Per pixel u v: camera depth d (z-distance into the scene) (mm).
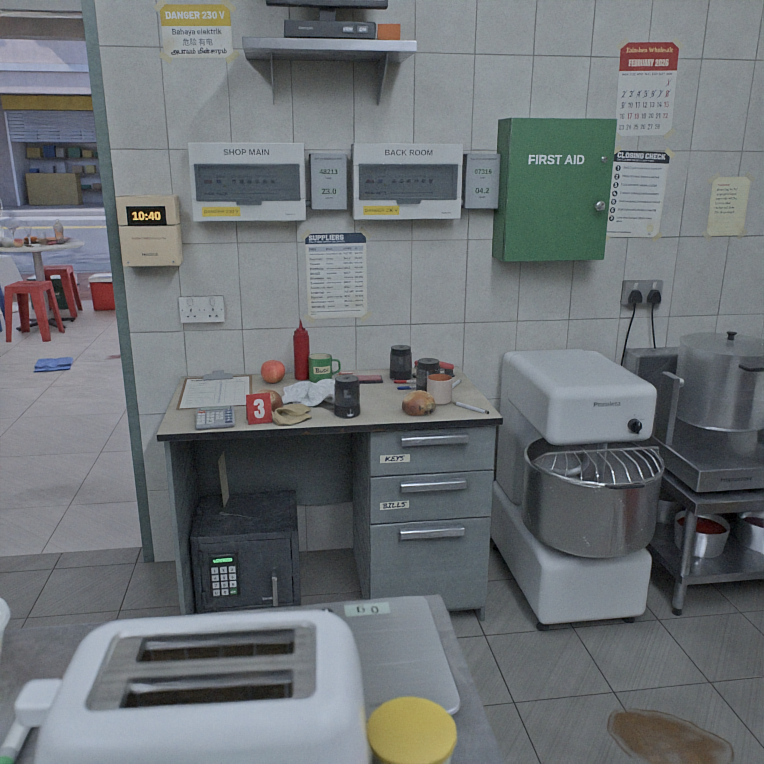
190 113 2266
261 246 2422
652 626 2355
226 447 2584
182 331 2472
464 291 2569
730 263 2680
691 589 2557
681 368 2417
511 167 2315
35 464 3580
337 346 2564
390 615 948
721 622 2376
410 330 2586
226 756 542
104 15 2152
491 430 2150
